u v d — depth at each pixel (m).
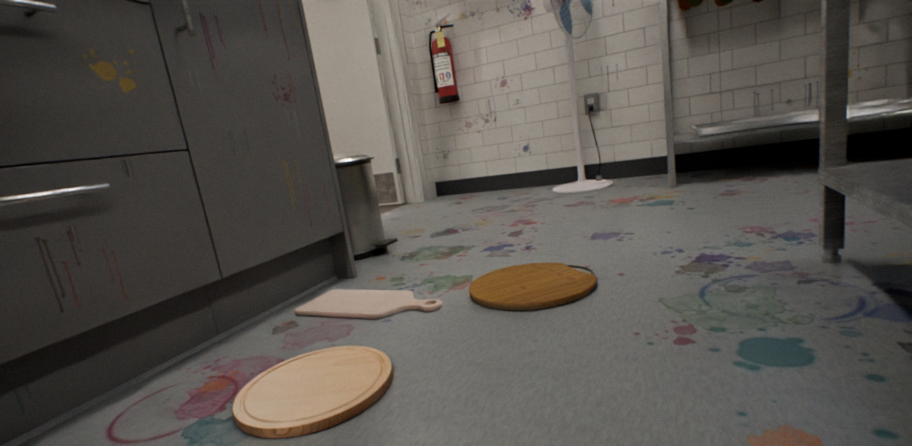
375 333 0.983
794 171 2.085
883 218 1.217
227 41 1.074
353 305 1.145
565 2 2.252
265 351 0.980
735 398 0.588
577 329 0.852
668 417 0.572
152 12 0.923
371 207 1.704
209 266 1.006
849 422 0.517
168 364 0.980
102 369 0.870
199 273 0.984
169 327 0.987
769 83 2.332
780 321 0.764
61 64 0.779
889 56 2.120
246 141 1.109
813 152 2.326
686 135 2.336
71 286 0.777
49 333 0.747
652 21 2.479
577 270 1.133
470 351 0.832
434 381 0.747
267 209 1.156
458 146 3.134
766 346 0.695
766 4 2.260
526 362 0.761
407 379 0.767
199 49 1.009
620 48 2.575
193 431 0.711
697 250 1.195
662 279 1.033
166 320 0.982
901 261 0.927
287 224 1.213
